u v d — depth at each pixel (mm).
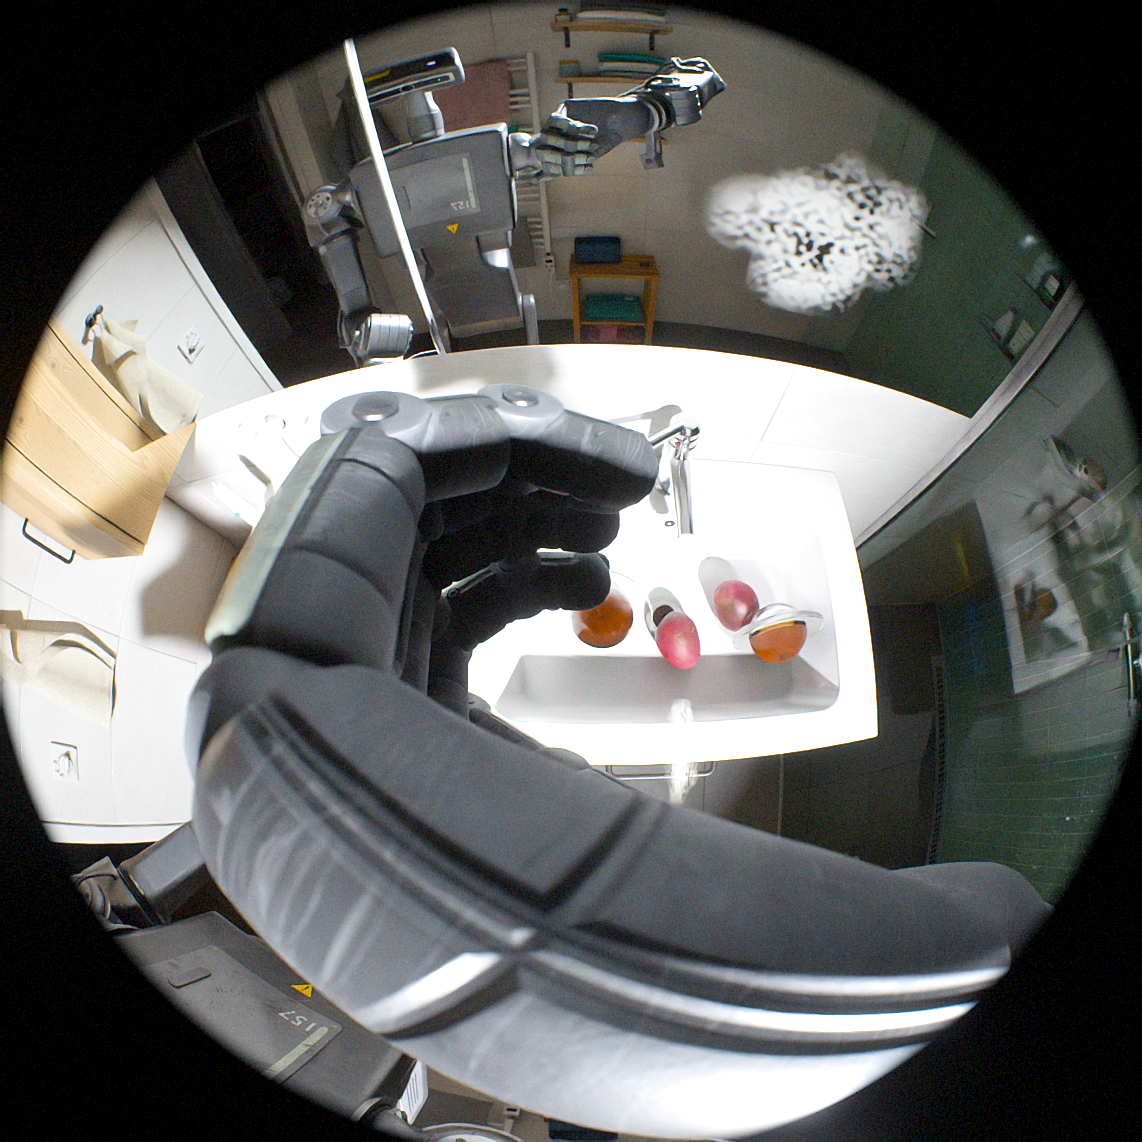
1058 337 156
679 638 584
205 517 796
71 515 230
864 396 444
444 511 65
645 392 508
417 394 506
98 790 325
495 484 55
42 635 241
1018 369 267
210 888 989
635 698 626
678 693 625
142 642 587
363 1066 97
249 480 664
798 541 631
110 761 397
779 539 647
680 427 477
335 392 482
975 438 418
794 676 619
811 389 457
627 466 53
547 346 438
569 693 633
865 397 445
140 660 573
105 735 404
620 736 500
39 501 170
